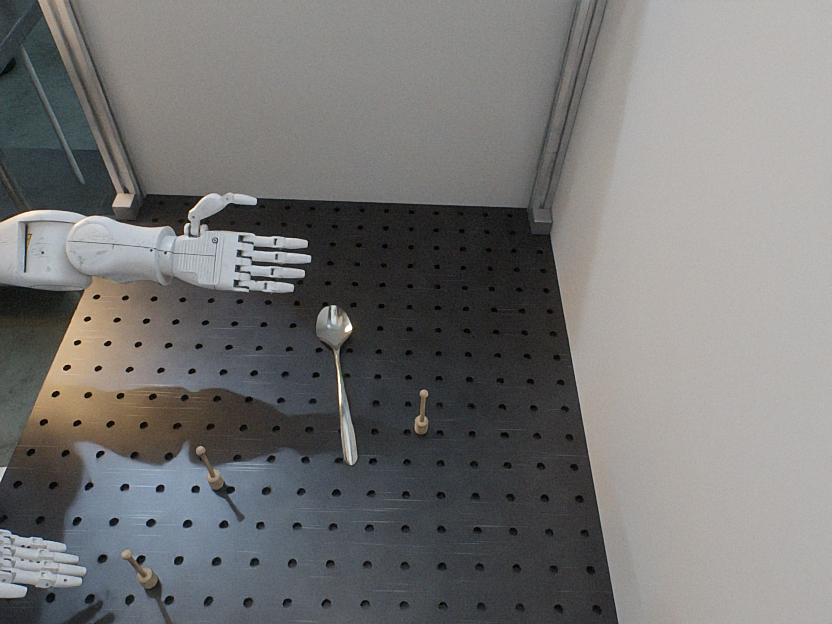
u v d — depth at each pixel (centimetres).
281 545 89.3
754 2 56.3
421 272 122.8
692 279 66.5
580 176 109.7
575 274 110.8
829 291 45.2
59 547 79.0
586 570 90.0
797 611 47.6
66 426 99.5
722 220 60.6
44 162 226.1
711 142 63.3
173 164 127.7
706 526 61.8
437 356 112.1
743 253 56.7
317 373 107.9
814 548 45.9
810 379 47.0
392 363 109.3
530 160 126.1
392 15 104.1
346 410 101.0
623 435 85.0
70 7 100.9
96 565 86.7
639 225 81.7
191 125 120.7
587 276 103.7
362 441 99.9
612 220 92.3
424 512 93.1
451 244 127.9
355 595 85.6
